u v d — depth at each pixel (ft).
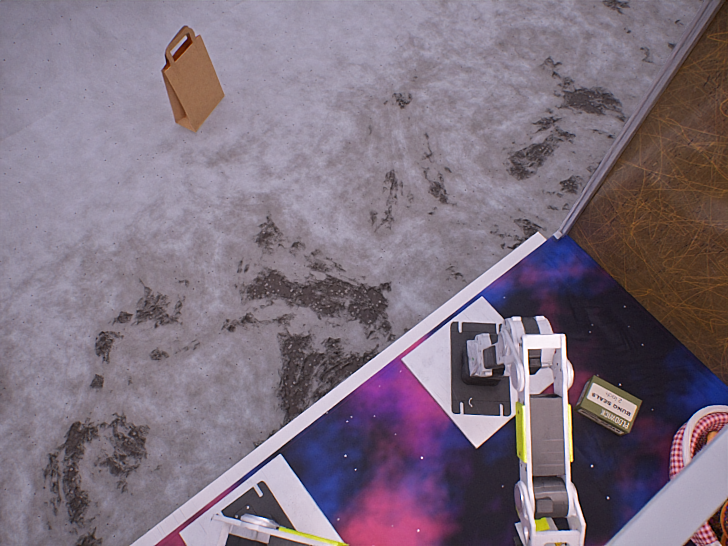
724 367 4.322
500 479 4.144
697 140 3.396
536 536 2.812
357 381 4.432
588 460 4.198
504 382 4.350
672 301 4.362
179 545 3.967
